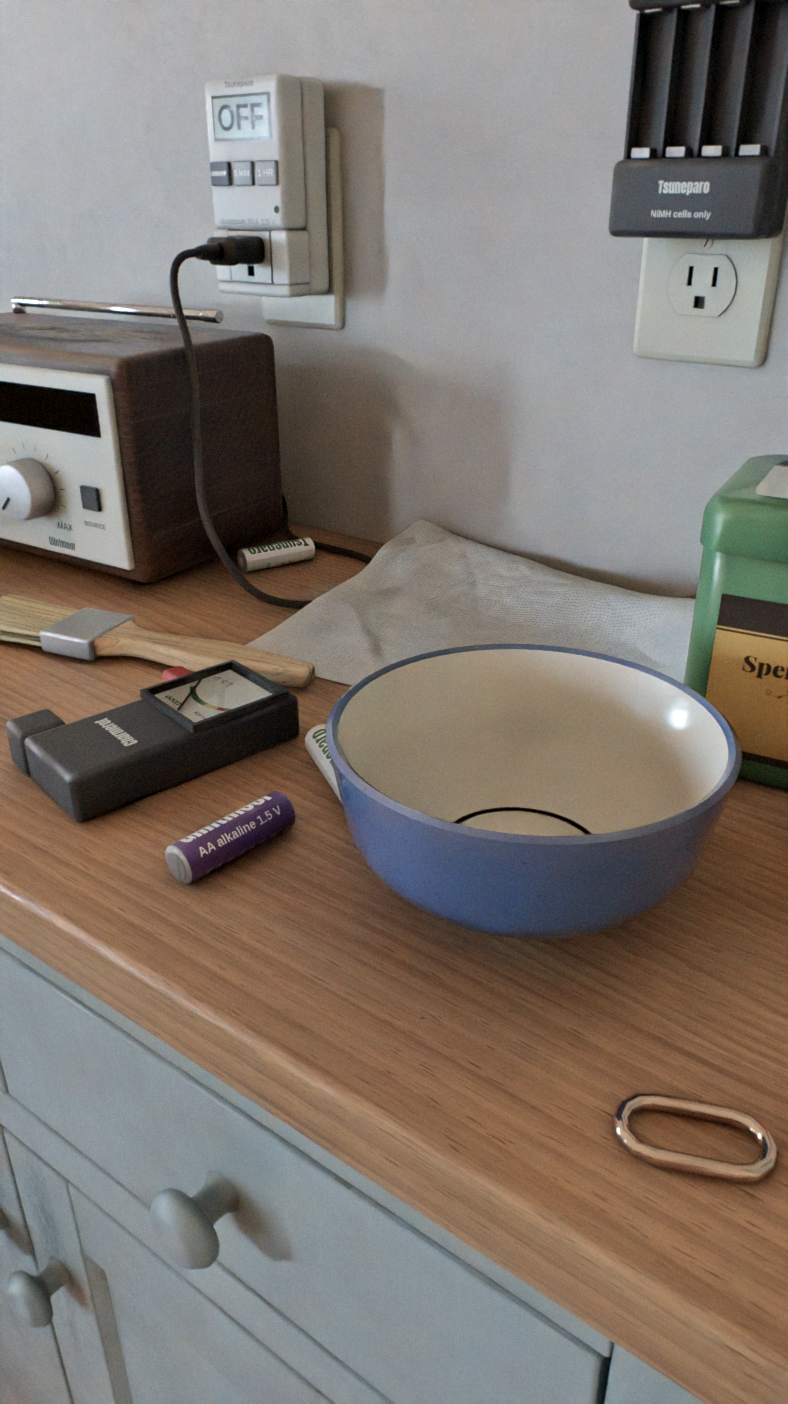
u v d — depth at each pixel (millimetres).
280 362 687
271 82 555
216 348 585
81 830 374
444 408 621
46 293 807
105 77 687
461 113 545
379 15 553
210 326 713
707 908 332
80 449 565
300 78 568
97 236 749
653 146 469
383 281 614
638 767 361
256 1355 412
